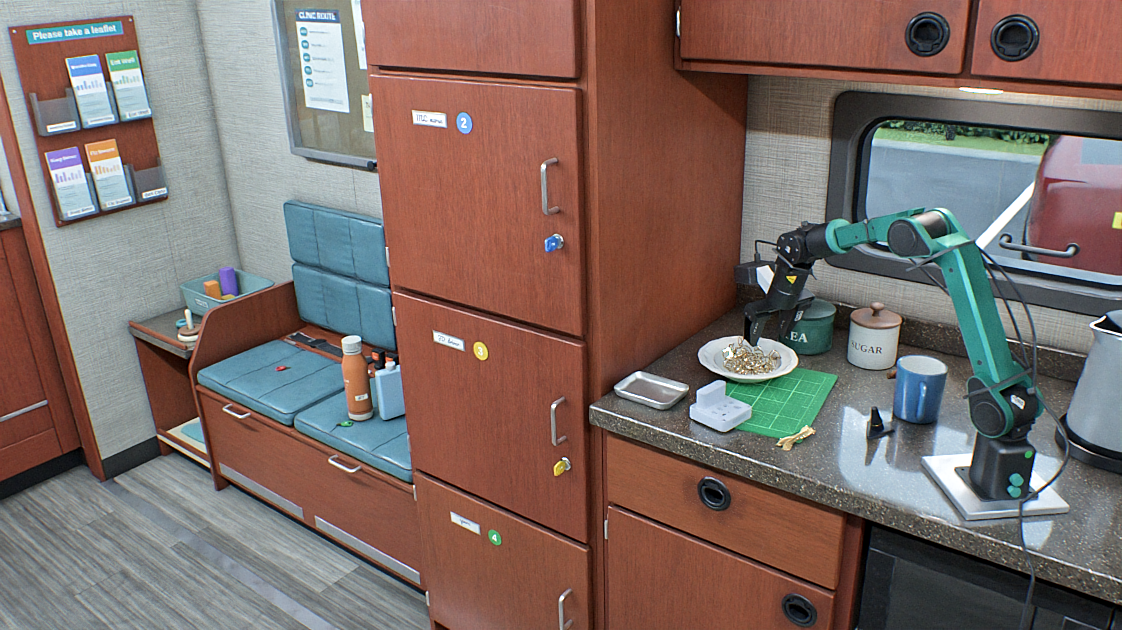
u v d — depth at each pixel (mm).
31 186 2658
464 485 1932
